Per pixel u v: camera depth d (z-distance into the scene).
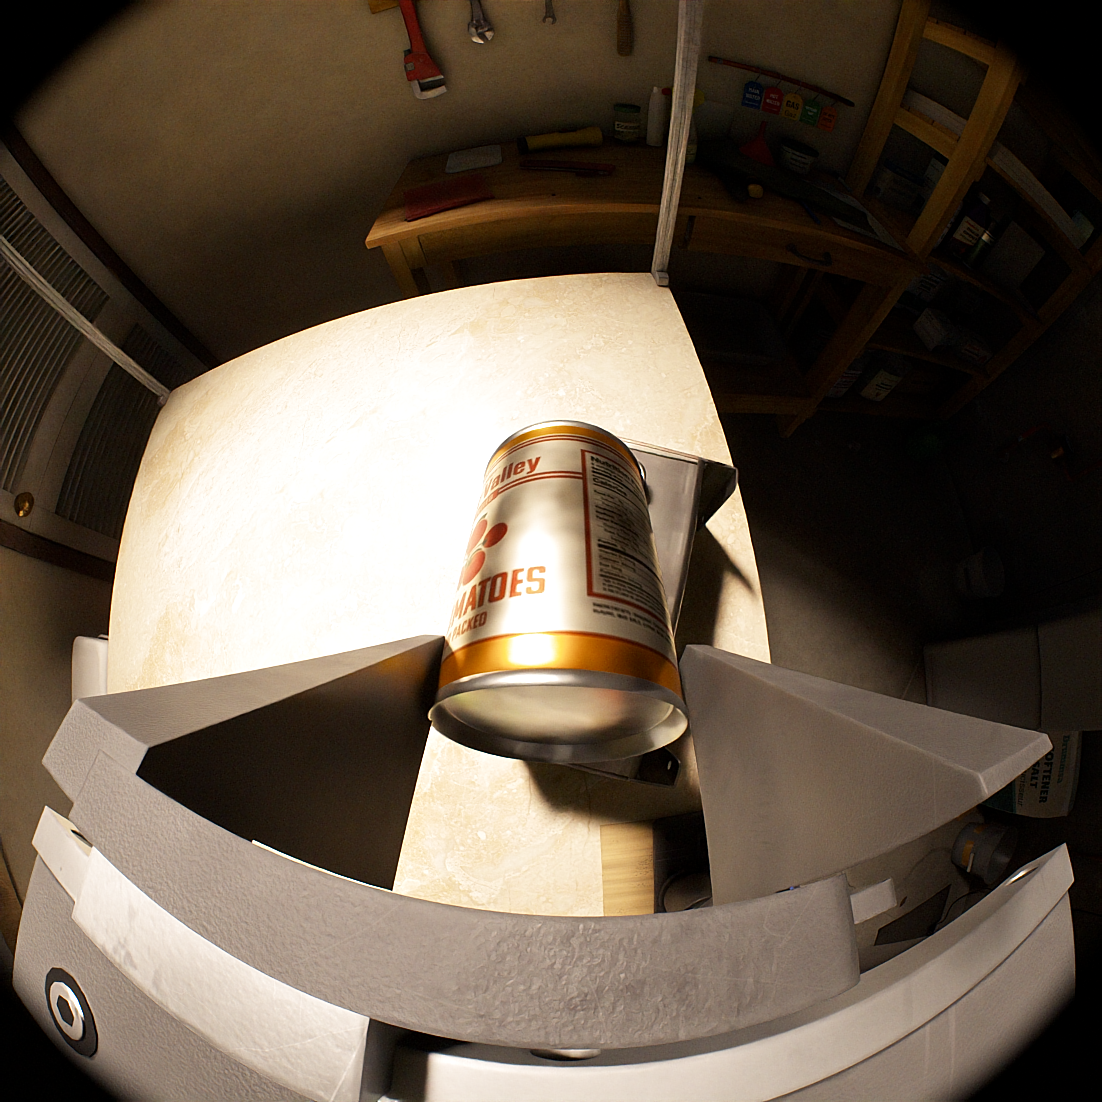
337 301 1.074
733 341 1.112
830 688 0.053
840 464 1.247
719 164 0.516
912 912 0.681
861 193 0.558
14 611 0.351
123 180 0.287
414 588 0.408
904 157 0.390
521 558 0.103
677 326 0.482
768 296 1.123
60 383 0.459
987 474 0.955
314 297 1.030
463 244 0.576
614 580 0.099
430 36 0.299
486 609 0.096
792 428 1.225
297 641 0.402
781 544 1.187
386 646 0.088
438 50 0.342
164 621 0.426
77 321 0.278
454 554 0.415
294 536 0.439
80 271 0.390
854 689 0.050
